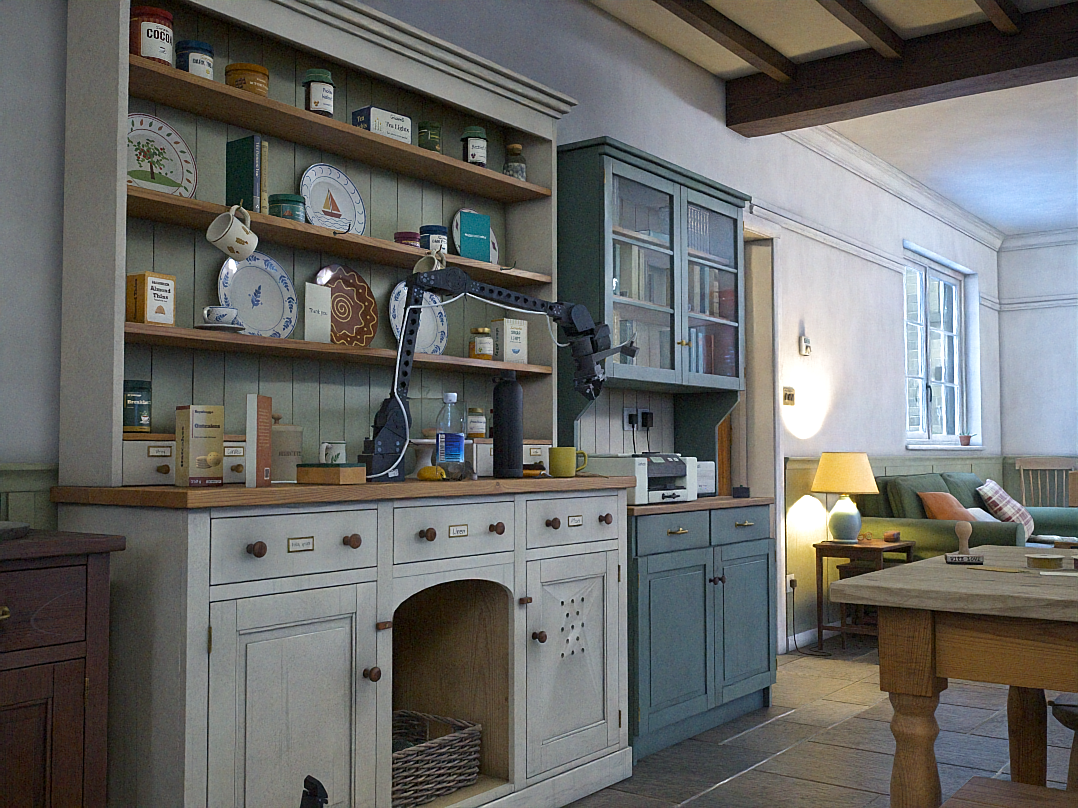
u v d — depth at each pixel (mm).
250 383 2782
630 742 3419
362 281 3084
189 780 2081
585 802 3056
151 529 2166
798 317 5633
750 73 4958
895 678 1751
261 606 2228
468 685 2992
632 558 3442
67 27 2424
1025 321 8639
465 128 3310
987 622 1687
